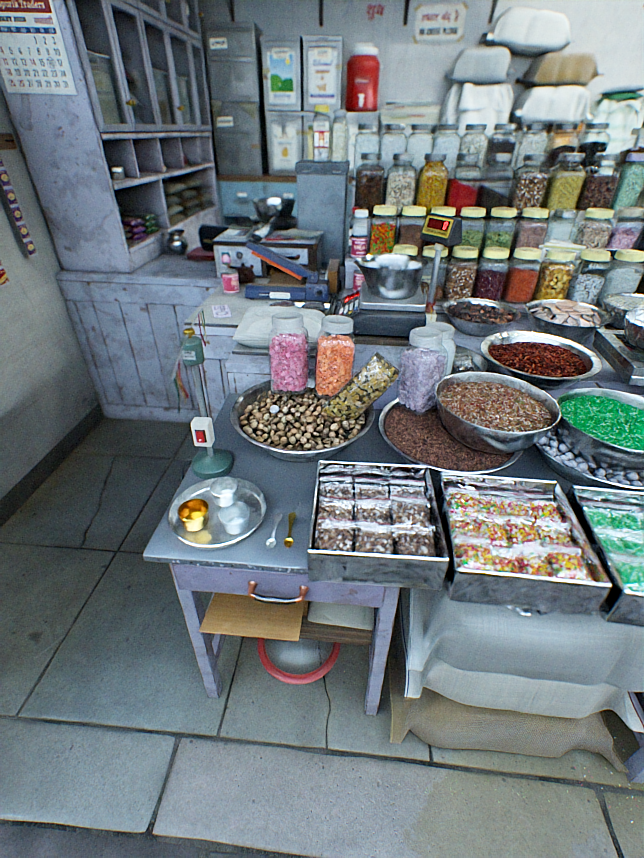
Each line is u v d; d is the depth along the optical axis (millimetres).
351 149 2904
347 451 1063
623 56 2757
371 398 1015
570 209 1580
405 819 1025
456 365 1197
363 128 1786
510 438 863
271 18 2803
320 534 782
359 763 1110
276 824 1016
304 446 973
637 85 2647
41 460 1941
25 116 1668
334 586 811
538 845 995
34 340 1857
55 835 1003
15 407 1776
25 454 1845
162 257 2219
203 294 1941
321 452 957
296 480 974
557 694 936
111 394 2314
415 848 986
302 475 988
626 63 2774
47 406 1957
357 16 2760
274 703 1221
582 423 955
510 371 1104
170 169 2403
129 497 1889
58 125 1673
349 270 1687
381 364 987
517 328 1468
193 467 977
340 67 2678
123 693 1241
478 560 713
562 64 2561
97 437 2250
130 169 1975
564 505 820
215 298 1664
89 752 1129
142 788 1069
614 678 847
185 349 819
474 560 713
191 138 2657
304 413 1053
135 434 2275
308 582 811
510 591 696
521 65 2818
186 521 825
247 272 1767
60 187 1795
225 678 1274
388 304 1305
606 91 2675
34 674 1285
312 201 1974
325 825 1015
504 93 2679
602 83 2834
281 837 998
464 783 1081
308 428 1007
